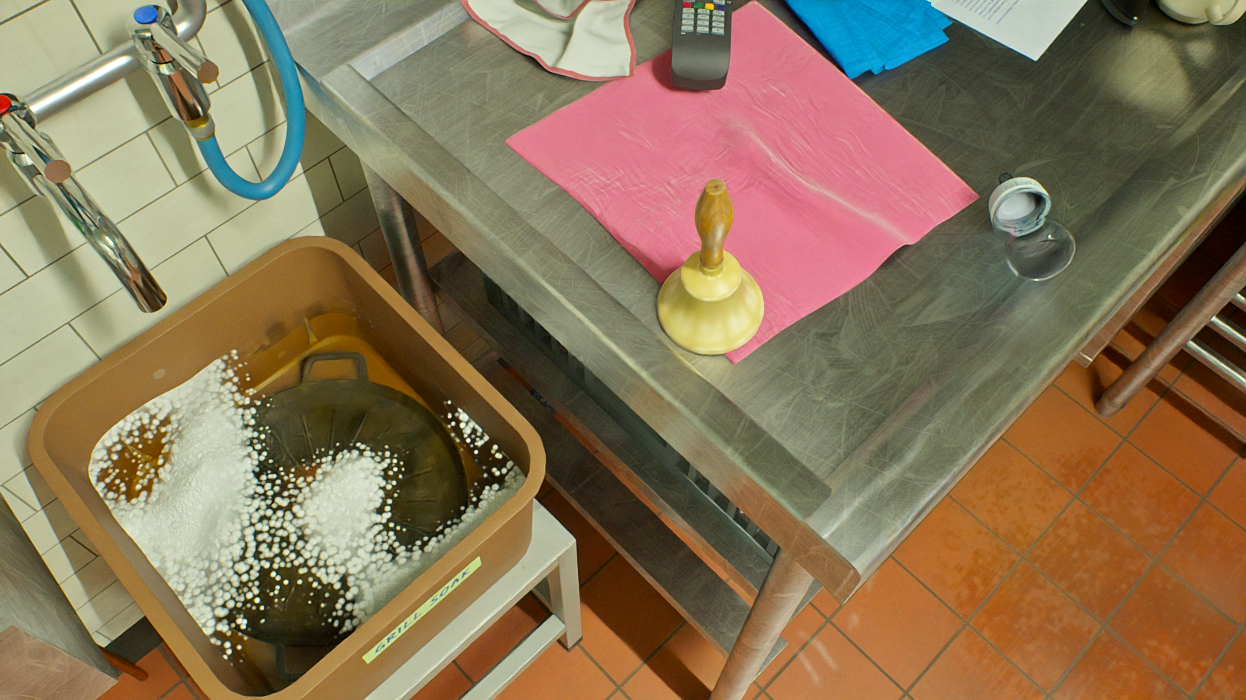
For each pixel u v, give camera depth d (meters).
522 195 0.830
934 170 0.852
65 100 0.774
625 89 0.889
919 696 1.478
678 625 1.521
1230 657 1.517
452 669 1.480
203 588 0.968
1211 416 1.720
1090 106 0.895
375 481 1.020
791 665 1.495
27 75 0.774
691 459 0.757
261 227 1.069
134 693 1.453
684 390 0.722
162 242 0.983
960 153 0.864
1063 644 1.521
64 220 0.885
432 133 0.861
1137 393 1.739
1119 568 1.582
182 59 0.708
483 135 0.861
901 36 0.922
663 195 0.833
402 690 1.039
